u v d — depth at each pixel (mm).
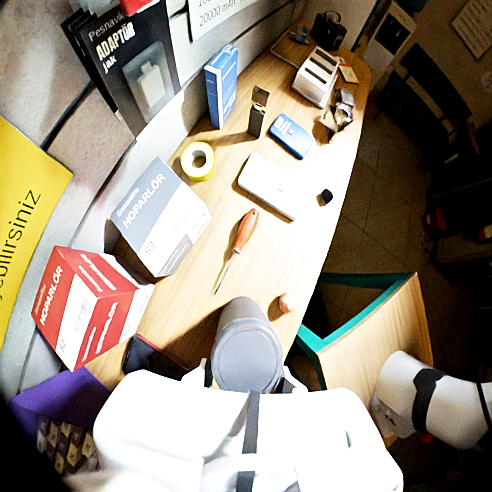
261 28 376
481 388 106
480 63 863
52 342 88
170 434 61
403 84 1482
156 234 209
